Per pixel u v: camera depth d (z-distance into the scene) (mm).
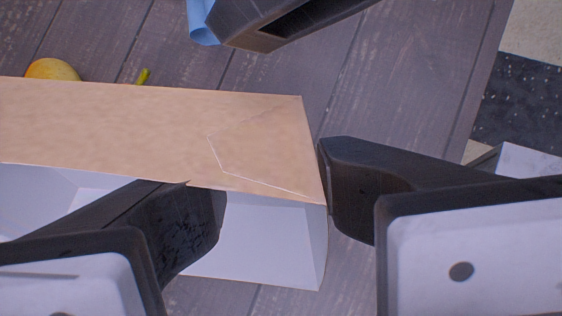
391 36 430
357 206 93
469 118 397
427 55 418
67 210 218
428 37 422
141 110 113
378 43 431
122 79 476
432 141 398
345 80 428
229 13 84
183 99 118
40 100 117
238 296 398
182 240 92
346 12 86
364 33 436
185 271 210
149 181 93
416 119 406
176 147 99
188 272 210
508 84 1148
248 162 96
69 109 112
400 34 428
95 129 104
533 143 1102
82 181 212
